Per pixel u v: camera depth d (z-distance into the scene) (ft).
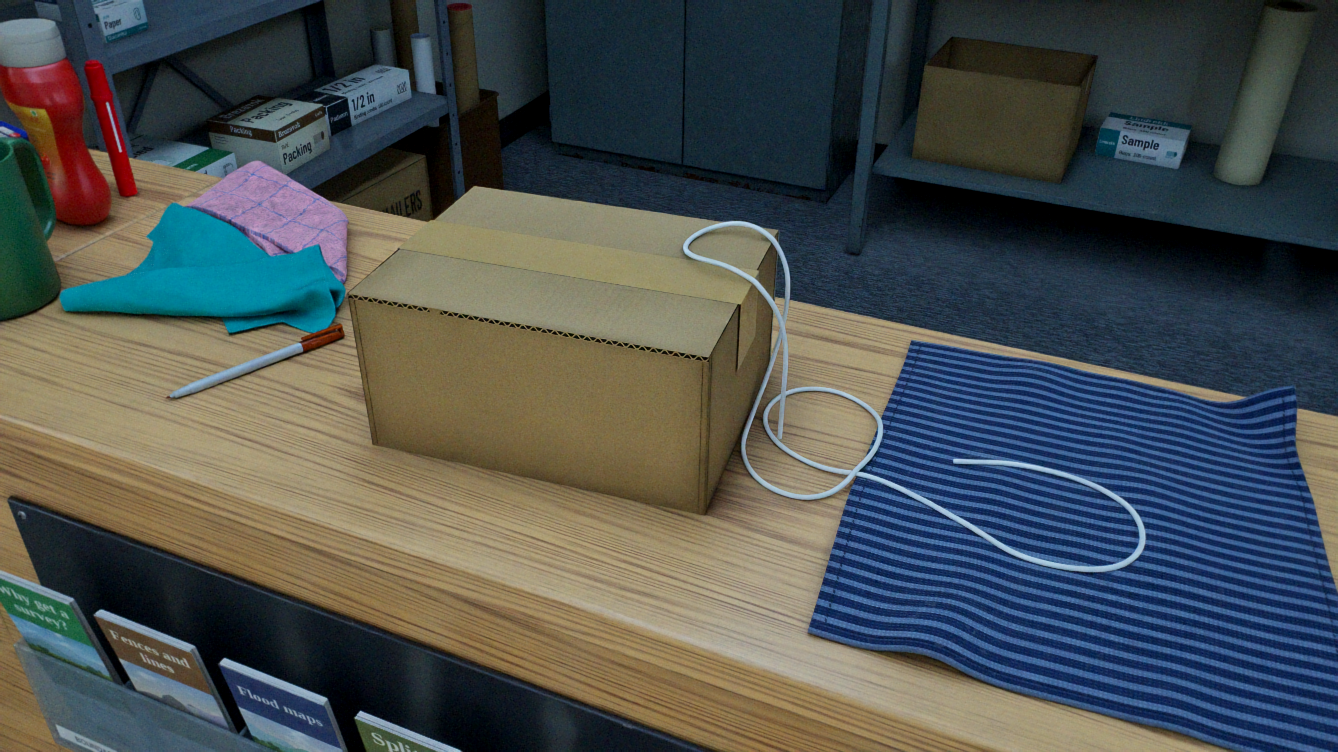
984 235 10.721
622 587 2.139
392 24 10.207
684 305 2.275
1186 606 2.103
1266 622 2.074
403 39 9.605
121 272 3.203
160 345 2.869
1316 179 9.751
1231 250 10.495
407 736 2.429
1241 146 9.471
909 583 2.145
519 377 2.280
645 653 2.084
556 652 2.356
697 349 2.130
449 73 8.864
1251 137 9.398
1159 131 9.981
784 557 2.216
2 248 2.878
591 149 12.135
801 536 2.270
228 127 7.553
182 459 2.465
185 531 2.716
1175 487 2.399
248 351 2.849
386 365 2.378
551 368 2.242
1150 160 9.994
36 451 2.618
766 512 2.332
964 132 9.765
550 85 11.849
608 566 2.188
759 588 2.141
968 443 2.536
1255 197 9.413
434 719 2.645
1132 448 2.518
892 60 11.339
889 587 2.136
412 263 2.419
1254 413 2.584
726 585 2.147
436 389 2.368
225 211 3.272
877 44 9.272
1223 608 2.102
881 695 1.923
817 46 10.455
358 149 8.049
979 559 2.199
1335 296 9.750
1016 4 10.598
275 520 2.362
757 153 11.256
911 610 2.066
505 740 2.566
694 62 11.043
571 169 11.999
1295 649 2.016
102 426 2.567
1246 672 1.970
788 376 2.777
